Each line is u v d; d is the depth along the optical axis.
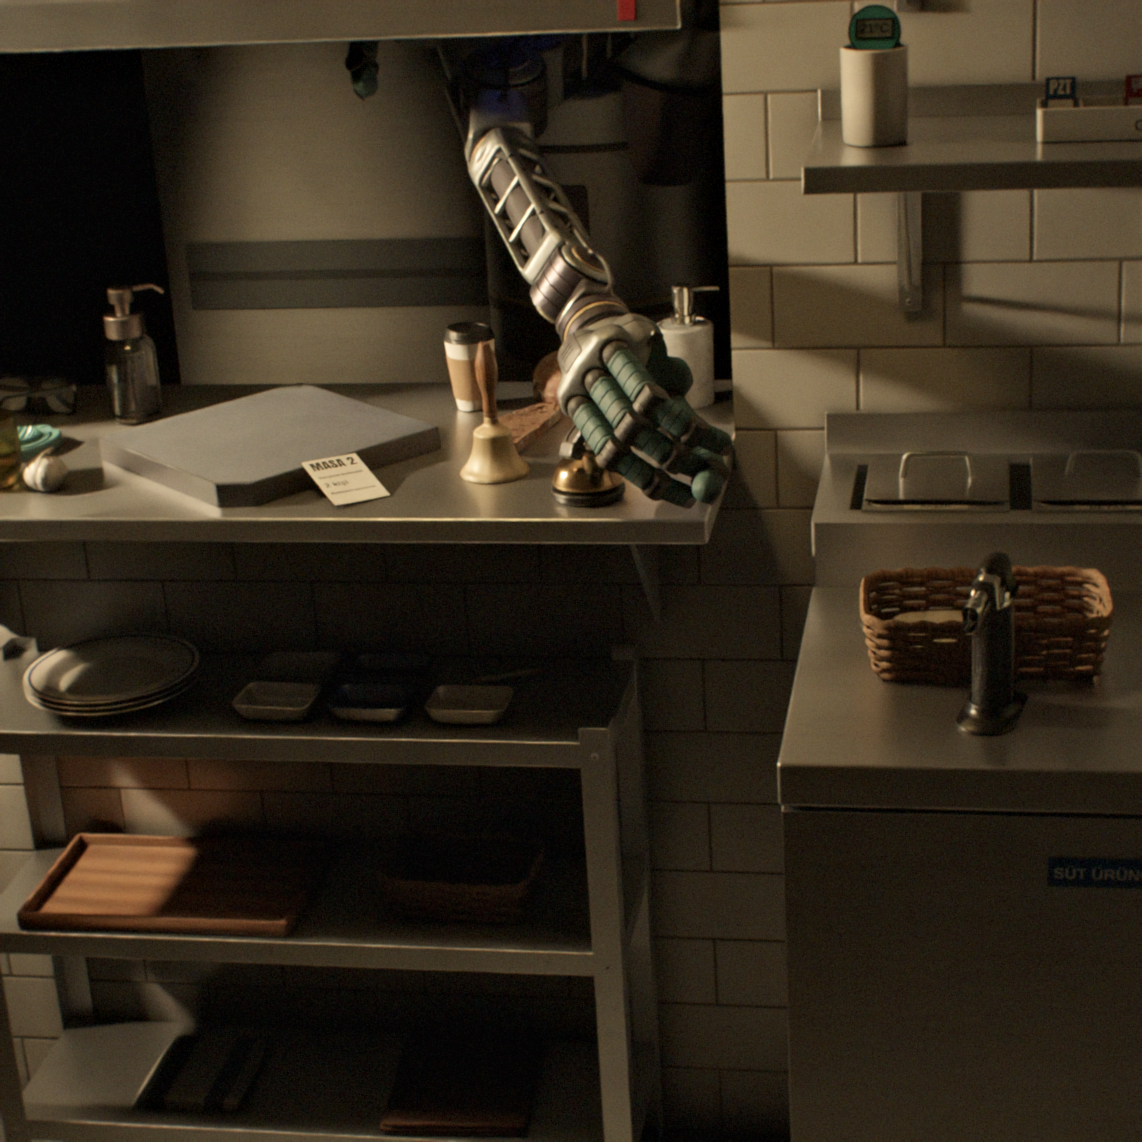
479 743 2.716
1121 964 2.175
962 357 2.705
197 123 4.027
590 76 3.106
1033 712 2.230
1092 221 2.622
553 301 2.638
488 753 2.719
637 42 3.301
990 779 2.128
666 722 2.943
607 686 2.840
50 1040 3.290
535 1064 3.053
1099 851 2.136
